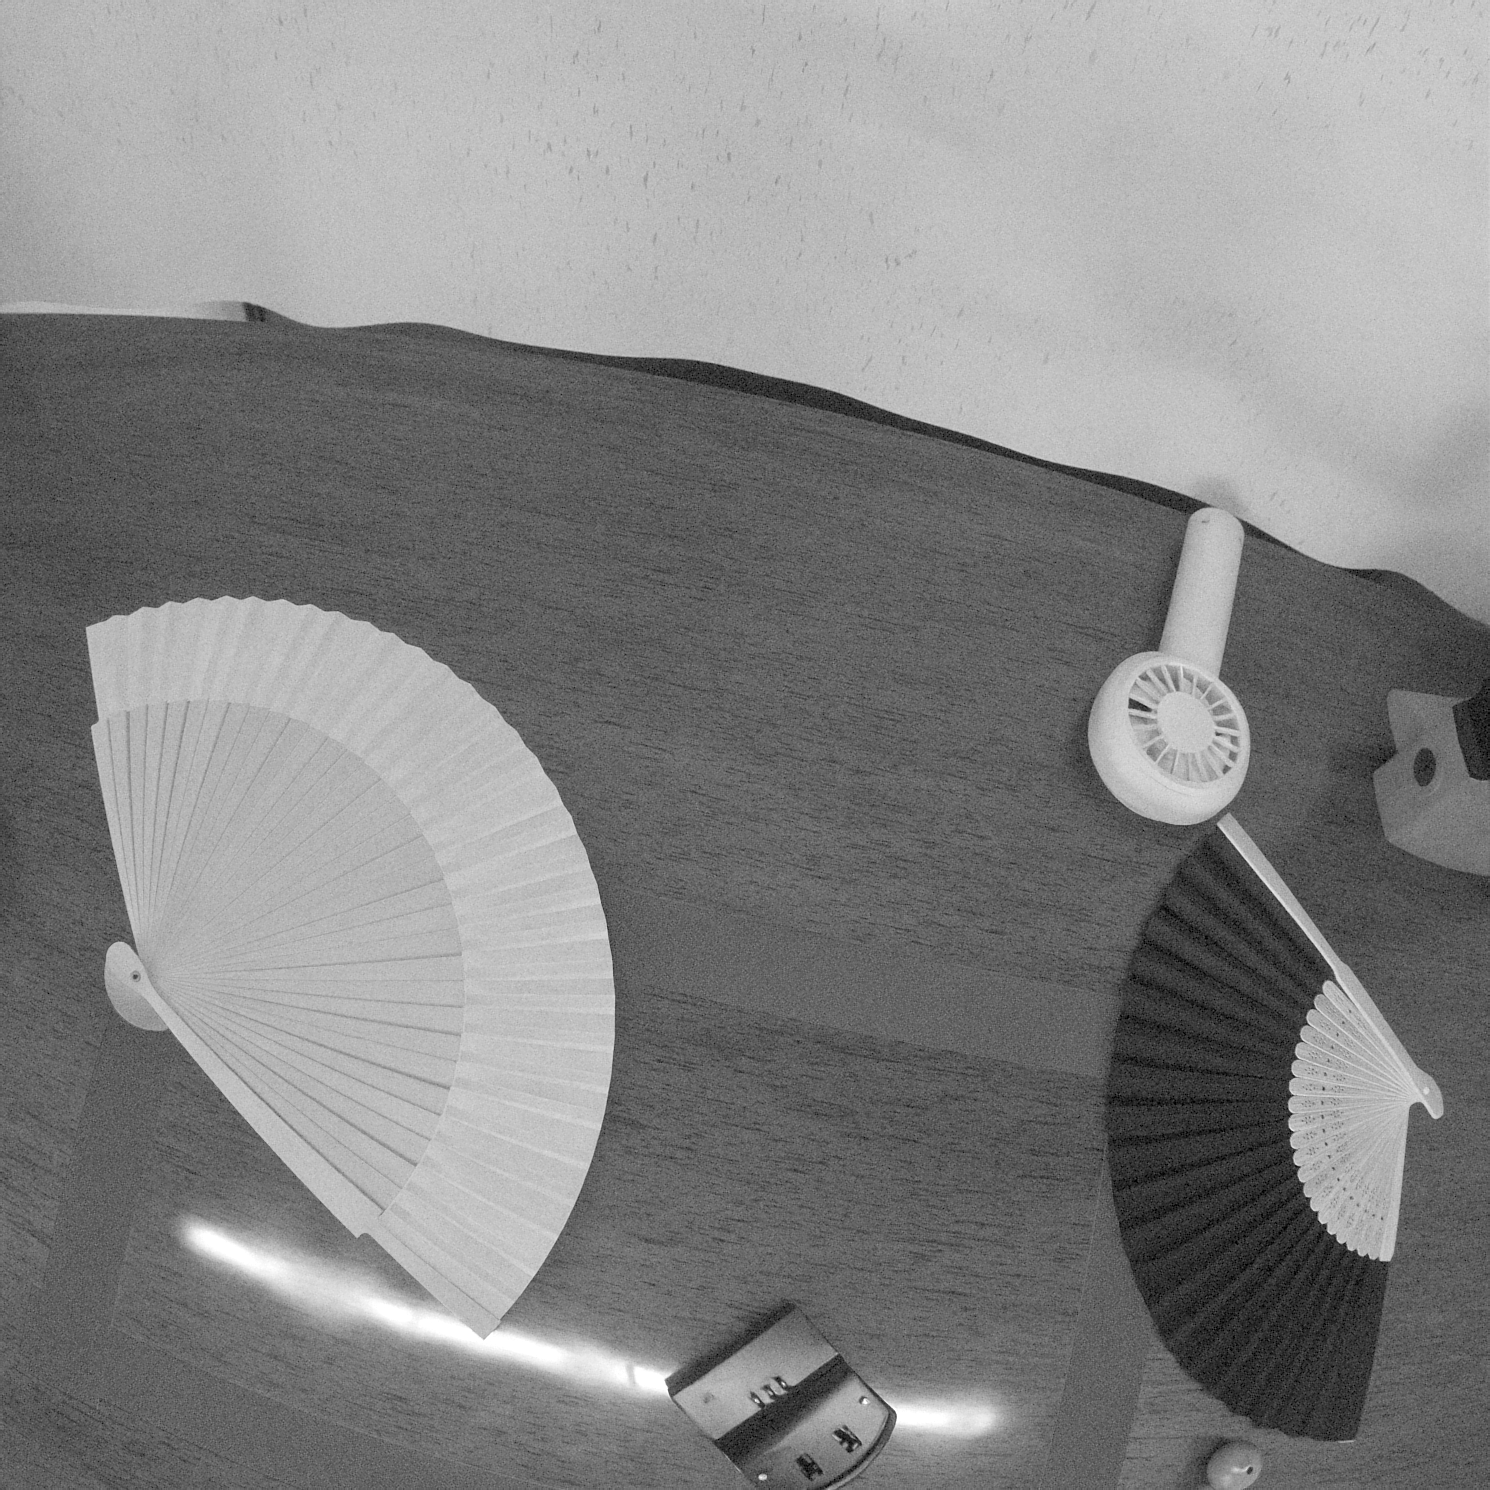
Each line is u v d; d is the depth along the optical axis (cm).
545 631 51.6
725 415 59.2
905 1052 43.9
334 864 44.3
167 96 45.4
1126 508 59.3
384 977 42.0
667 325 58.6
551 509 55.0
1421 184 35.1
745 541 55.1
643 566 53.8
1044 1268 39.8
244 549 52.4
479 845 45.5
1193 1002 45.1
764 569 54.4
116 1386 33.1
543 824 46.2
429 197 51.8
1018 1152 42.2
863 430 59.7
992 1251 40.1
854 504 57.0
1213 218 42.1
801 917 46.3
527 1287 38.0
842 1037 44.0
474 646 50.8
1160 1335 38.4
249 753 46.6
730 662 51.7
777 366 60.2
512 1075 40.9
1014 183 43.9
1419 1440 35.0
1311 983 45.2
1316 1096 42.8
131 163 49.5
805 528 55.9
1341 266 41.8
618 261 54.1
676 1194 40.4
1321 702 54.5
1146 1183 41.2
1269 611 57.1
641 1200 40.2
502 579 52.7
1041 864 48.4
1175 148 39.0
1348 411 49.2
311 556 52.5
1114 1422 36.5
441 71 43.5
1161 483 60.3
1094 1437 36.1
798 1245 39.8
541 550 53.7
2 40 38.6
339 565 52.3
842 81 41.6
